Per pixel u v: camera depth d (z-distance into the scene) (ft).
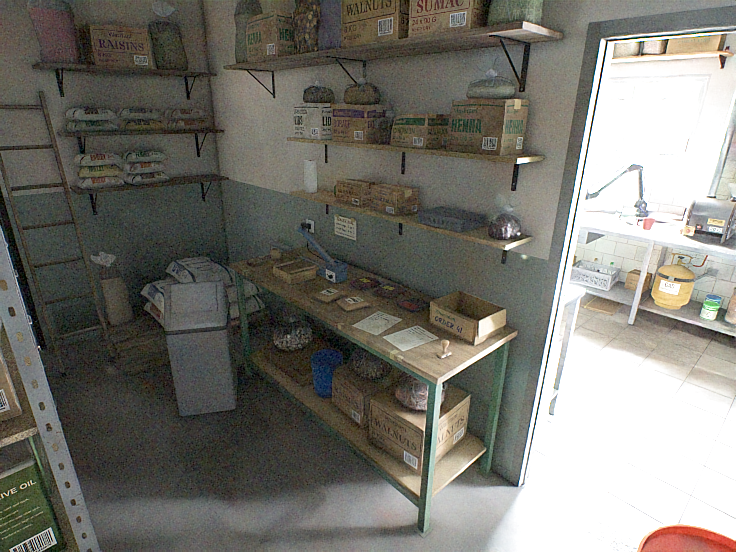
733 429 8.764
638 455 8.078
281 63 8.262
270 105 10.246
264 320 12.508
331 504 7.002
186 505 6.937
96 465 7.684
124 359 10.158
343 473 7.611
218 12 11.018
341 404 8.237
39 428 2.640
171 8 10.538
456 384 7.886
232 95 11.478
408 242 7.942
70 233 10.960
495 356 7.084
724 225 11.337
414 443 6.732
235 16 8.999
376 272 8.812
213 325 8.350
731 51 11.425
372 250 8.743
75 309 11.516
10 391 2.659
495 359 7.098
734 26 4.066
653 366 10.976
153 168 11.182
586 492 7.272
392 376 8.052
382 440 7.288
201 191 12.963
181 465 7.724
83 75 10.242
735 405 9.503
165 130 11.267
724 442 8.409
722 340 12.293
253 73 10.468
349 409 8.031
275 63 8.272
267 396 9.645
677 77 12.541
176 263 12.224
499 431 7.393
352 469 7.700
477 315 6.879
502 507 6.982
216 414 9.045
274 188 10.998
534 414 6.872
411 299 7.643
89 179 10.271
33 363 2.524
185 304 8.352
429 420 5.795
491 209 6.495
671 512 6.904
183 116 11.296
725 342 12.184
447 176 6.949
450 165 6.856
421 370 5.582
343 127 7.478
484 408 7.523
